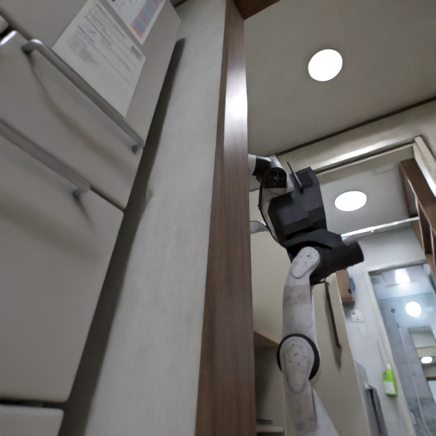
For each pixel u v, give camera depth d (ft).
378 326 10.827
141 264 2.069
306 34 6.417
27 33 1.910
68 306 1.588
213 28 4.187
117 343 1.769
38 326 1.430
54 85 1.961
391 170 9.689
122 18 2.951
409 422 8.983
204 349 1.461
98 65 2.406
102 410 1.561
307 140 8.726
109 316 1.926
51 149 1.793
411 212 11.546
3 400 1.325
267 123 8.250
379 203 11.098
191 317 1.635
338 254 3.911
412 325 14.944
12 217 1.480
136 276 2.024
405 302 15.654
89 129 2.112
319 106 7.823
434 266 9.318
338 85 7.353
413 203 11.097
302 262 3.856
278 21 6.215
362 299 11.592
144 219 2.354
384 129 7.777
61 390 1.432
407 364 14.160
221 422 1.321
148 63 3.132
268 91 7.482
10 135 1.473
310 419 2.915
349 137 8.179
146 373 1.566
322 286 6.029
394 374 9.794
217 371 1.409
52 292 1.537
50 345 1.451
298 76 7.168
